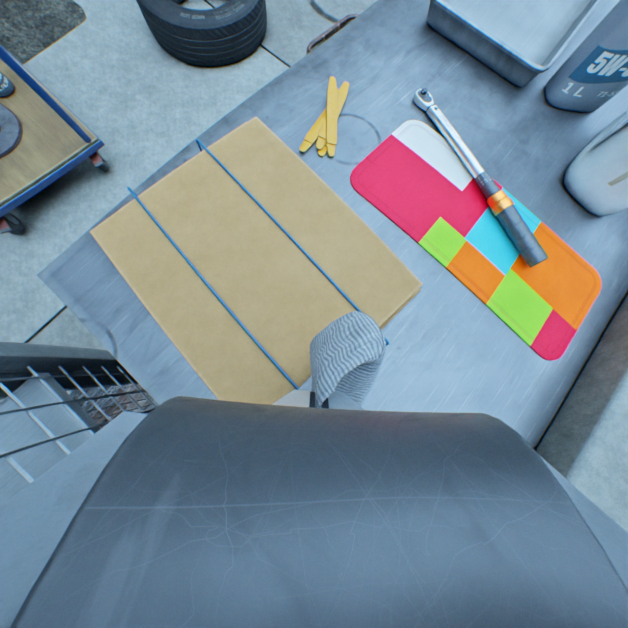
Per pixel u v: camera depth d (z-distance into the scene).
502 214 0.359
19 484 0.342
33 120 1.099
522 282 0.365
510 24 0.455
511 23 0.456
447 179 0.385
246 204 0.324
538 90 0.438
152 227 0.310
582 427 0.293
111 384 0.604
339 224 0.328
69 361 0.429
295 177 0.335
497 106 0.424
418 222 0.368
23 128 1.089
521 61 0.398
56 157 1.077
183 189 0.322
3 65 1.133
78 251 0.329
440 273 0.360
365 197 0.369
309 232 0.323
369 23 0.436
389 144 0.389
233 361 0.291
